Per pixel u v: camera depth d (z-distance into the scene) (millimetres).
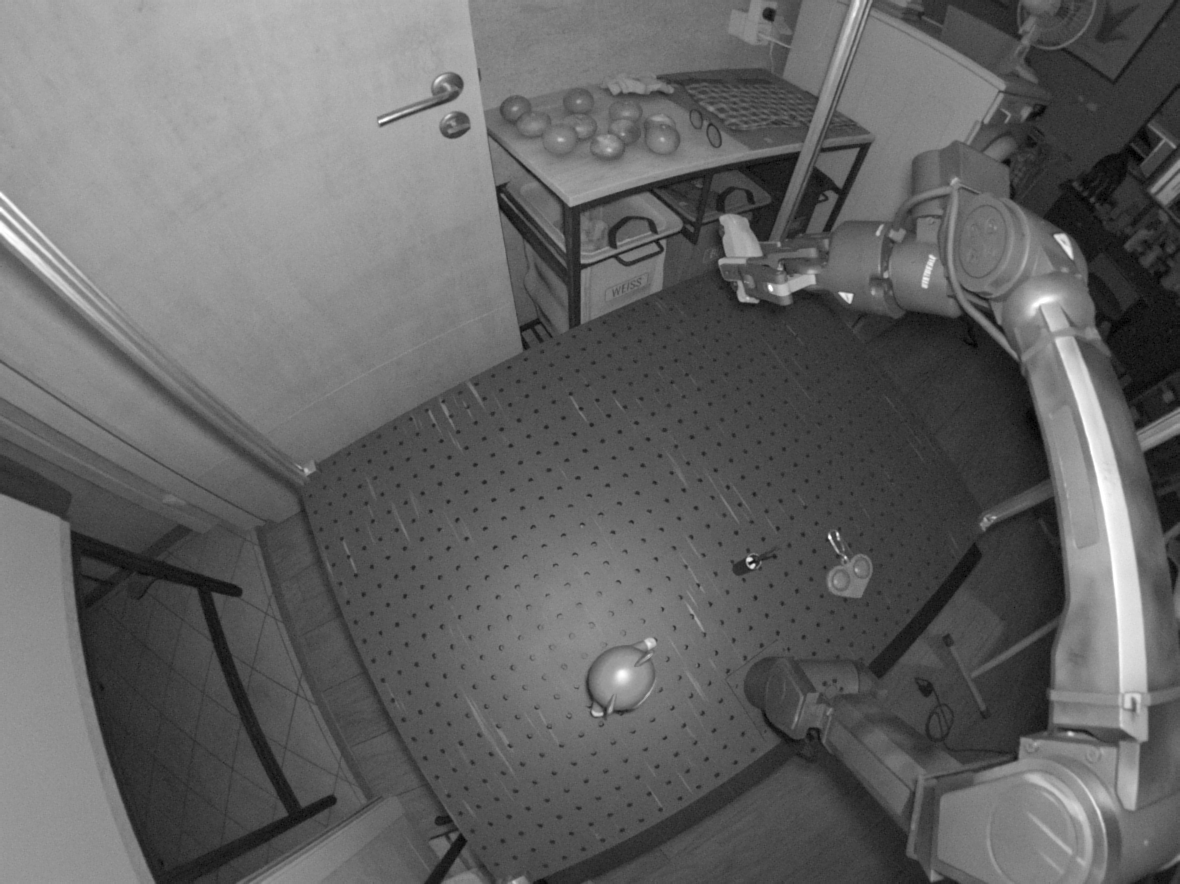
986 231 159
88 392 534
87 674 460
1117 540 89
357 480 555
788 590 503
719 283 690
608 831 390
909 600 489
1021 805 82
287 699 1098
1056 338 126
